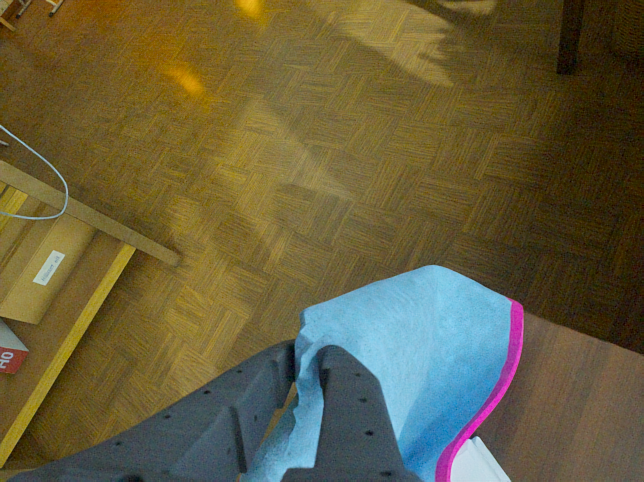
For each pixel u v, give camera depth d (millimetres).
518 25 1240
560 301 890
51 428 1389
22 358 1204
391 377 145
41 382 1182
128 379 1330
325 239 1222
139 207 1684
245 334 1206
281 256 1267
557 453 192
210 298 1321
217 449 75
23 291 1187
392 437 69
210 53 1943
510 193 1037
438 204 1111
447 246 1051
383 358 139
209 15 2104
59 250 1235
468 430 171
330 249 1200
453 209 1086
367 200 1215
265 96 1627
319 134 1412
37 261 1194
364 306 147
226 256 1365
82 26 2838
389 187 1201
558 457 191
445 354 228
